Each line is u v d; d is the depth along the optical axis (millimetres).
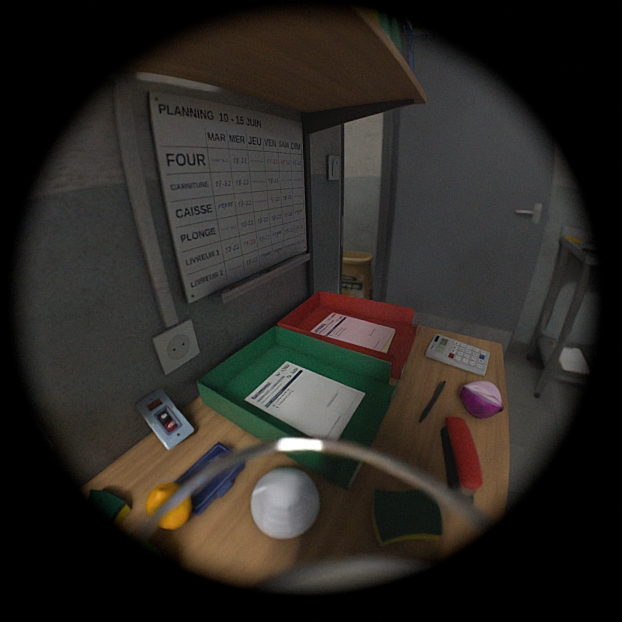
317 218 869
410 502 319
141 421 452
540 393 1346
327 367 627
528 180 1249
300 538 309
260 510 324
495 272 1522
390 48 307
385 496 330
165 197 408
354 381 580
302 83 445
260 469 404
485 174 1361
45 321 300
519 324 1698
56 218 290
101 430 386
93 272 346
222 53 302
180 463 411
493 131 1252
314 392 552
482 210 1440
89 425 368
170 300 452
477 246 1528
